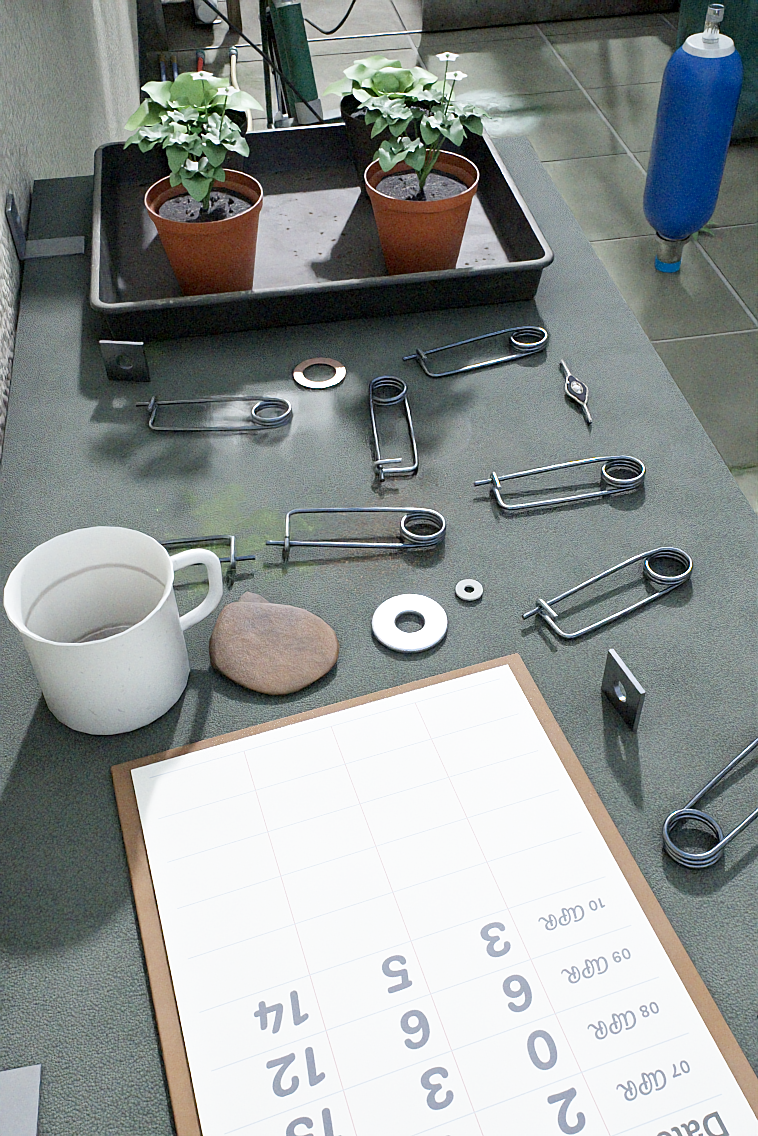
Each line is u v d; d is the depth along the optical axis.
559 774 0.556
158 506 0.717
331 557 0.680
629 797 0.553
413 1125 0.441
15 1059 0.468
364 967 0.487
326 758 0.566
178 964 0.489
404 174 0.888
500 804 0.544
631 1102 0.446
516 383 0.807
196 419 0.782
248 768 0.562
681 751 0.572
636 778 0.561
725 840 0.523
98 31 2.048
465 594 0.651
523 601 0.650
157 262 0.932
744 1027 0.472
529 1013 0.471
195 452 0.756
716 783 0.554
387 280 0.837
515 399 0.793
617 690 0.587
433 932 0.498
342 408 0.789
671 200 2.499
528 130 3.264
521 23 3.877
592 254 0.937
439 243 0.866
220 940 0.497
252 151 1.036
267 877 0.518
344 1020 0.470
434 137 0.803
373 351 0.840
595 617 0.640
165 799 0.550
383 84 0.959
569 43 3.739
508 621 0.639
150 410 0.773
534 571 0.668
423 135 0.806
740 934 0.501
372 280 0.837
